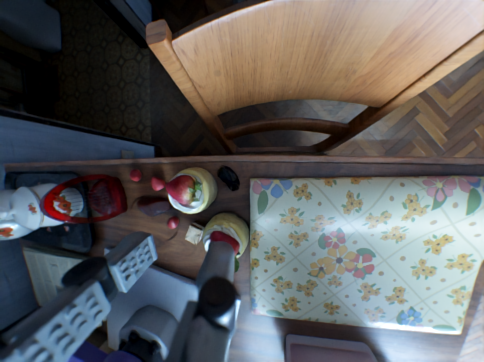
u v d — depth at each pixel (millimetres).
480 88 665
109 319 324
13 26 902
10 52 1047
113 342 335
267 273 236
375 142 803
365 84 187
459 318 188
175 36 135
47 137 457
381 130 788
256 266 238
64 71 1165
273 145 919
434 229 173
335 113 825
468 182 156
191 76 176
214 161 233
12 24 891
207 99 224
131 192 272
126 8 718
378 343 219
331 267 214
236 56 161
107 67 1074
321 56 160
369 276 205
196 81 185
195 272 267
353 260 207
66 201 258
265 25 130
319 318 229
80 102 1171
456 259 177
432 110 723
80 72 1132
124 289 53
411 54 137
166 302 277
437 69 139
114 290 51
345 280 213
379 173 189
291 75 191
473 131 696
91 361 226
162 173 253
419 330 200
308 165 206
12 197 218
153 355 229
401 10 108
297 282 228
